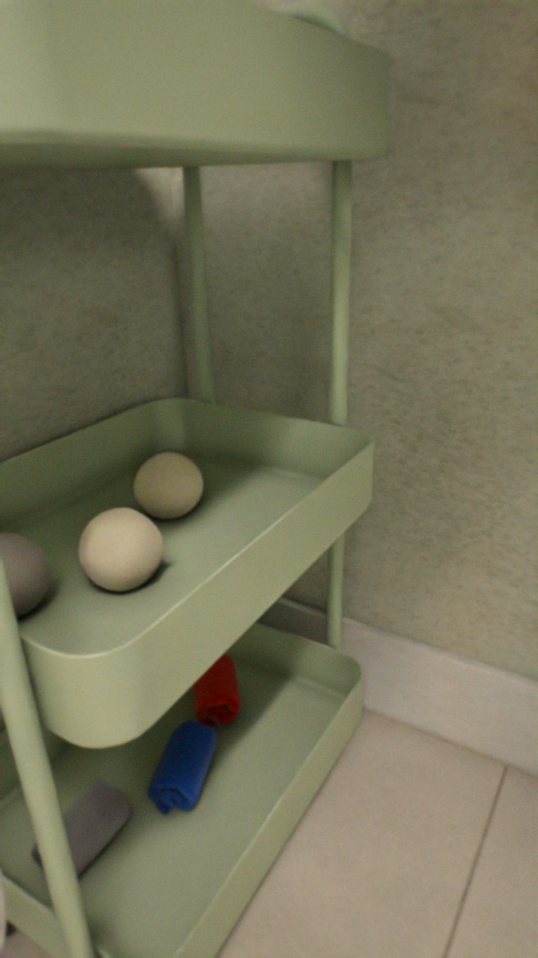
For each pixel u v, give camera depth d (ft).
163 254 2.685
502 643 2.631
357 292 2.396
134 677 1.266
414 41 1.996
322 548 1.944
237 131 1.205
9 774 2.341
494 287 2.141
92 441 2.373
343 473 1.971
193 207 2.293
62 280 2.268
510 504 2.393
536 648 2.559
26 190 2.077
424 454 2.499
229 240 2.595
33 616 1.699
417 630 2.831
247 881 1.947
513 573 2.490
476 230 2.105
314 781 2.295
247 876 1.939
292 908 2.255
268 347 2.688
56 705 1.280
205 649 1.471
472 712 2.775
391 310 2.354
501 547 2.476
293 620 3.131
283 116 1.324
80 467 2.347
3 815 2.289
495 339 2.201
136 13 0.948
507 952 2.110
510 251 2.076
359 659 3.001
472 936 2.158
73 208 2.249
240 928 2.199
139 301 2.617
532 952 2.109
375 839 2.484
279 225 2.458
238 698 2.602
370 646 2.937
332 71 1.456
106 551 1.680
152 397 2.800
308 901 2.276
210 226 2.617
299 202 2.383
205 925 1.754
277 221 2.457
